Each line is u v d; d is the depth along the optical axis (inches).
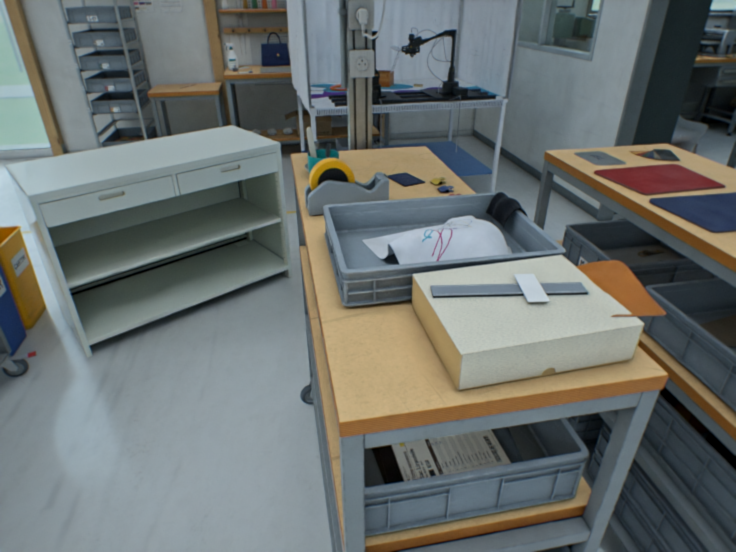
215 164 97.51
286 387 88.09
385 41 177.60
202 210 118.31
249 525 65.24
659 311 27.65
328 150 49.22
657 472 50.85
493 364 25.64
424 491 31.16
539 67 176.35
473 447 38.31
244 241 131.05
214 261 121.46
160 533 64.29
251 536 63.91
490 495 33.25
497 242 35.50
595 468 64.12
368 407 25.20
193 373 91.41
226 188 124.05
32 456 75.05
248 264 120.05
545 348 25.92
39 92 195.58
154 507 67.56
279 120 221.69
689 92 250.06
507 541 33.52
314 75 178.12
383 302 33.03
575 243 63.41
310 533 64.25
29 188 81.35
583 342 26.35
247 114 217.89
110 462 74.07
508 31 147.63
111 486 70.45
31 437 78.28
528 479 32.88
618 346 27.14
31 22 186.99
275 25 202.90
